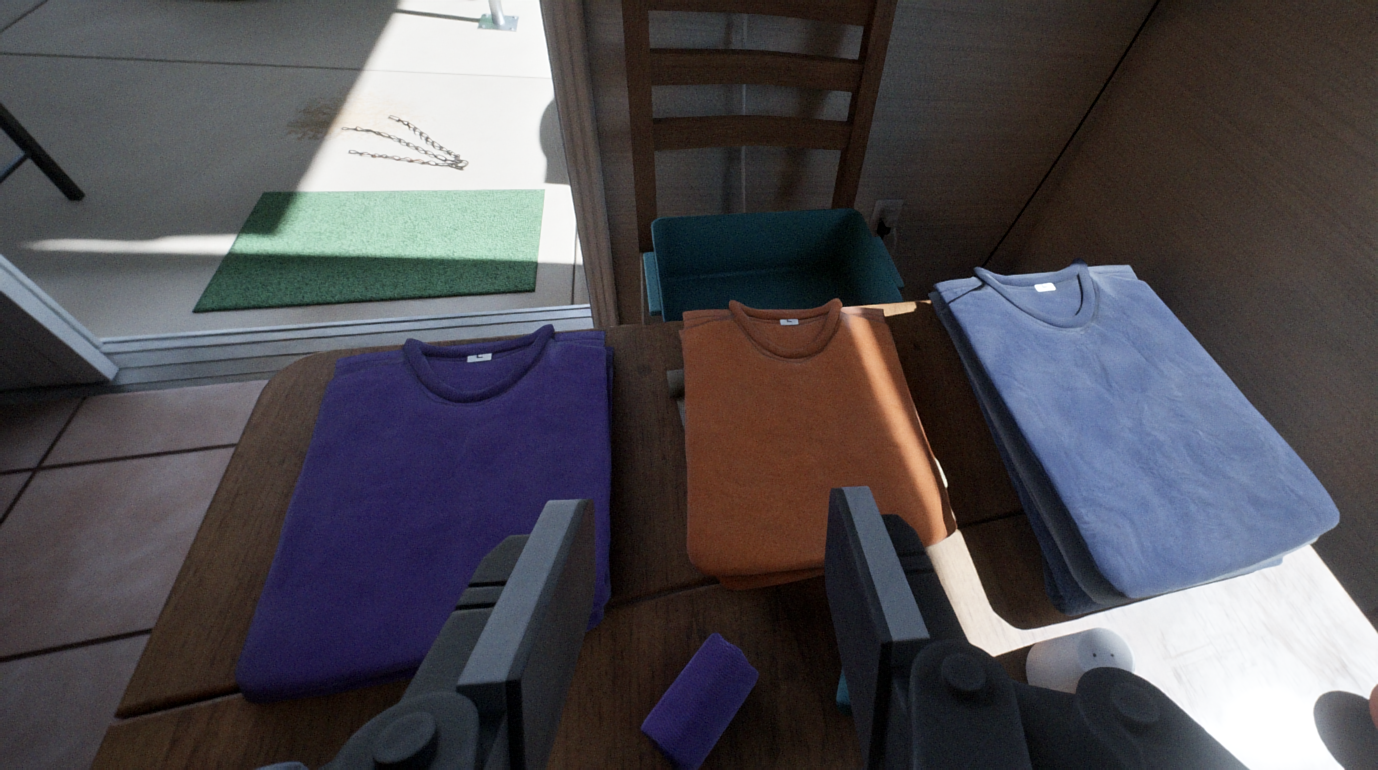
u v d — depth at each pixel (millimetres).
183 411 1139
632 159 970
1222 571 455
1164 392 579
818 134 1020
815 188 1235
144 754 322
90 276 1295
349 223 1532
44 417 1085
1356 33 831
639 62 842
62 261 1307
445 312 1407
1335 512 508
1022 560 495
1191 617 489
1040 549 505
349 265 1441
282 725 340
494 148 1858
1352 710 463
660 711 351
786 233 1031
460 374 494
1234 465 529
